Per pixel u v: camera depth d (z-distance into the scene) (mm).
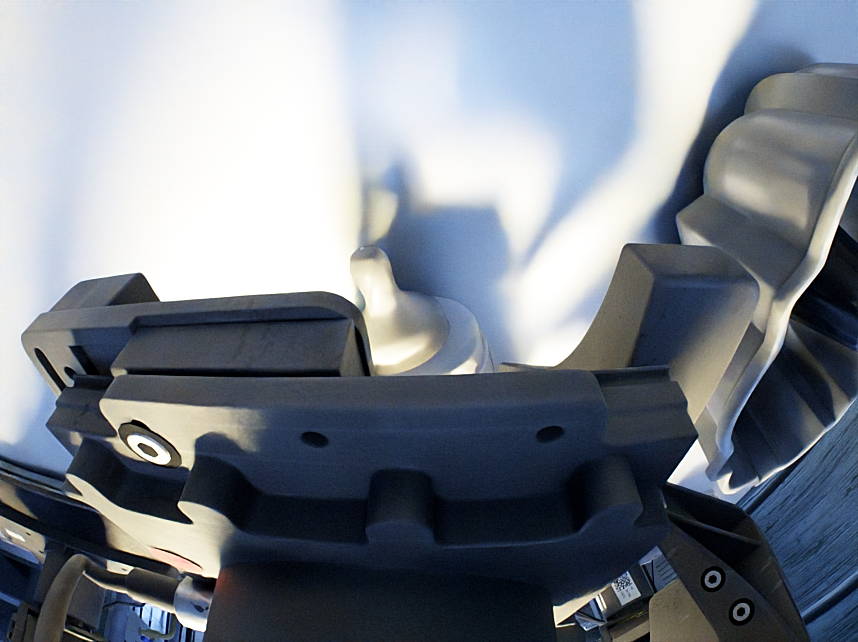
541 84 134
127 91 107
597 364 63
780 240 97
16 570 469
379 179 147
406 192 151
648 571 2757
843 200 66
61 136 107
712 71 133
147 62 103
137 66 102
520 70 130
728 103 142
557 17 118
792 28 115
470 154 147
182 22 98
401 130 138
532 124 143
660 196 168
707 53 128
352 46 117
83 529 210
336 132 134
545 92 136
